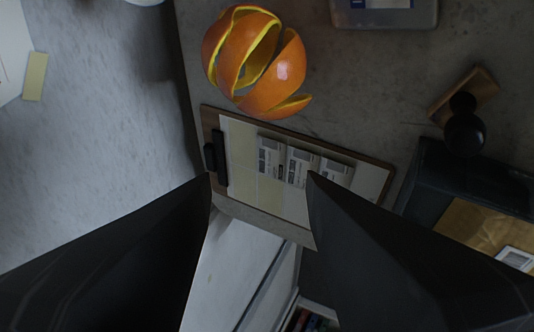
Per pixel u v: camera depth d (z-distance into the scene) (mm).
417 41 209
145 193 398
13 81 193
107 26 259
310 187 103
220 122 367
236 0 255
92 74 265
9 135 205
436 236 56
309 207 105
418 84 231
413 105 245
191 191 88
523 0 146
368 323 61
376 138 286
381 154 295
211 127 381
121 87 305
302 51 220
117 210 357
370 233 60
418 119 251
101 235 60
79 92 258
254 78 273
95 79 270
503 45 175
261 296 1365
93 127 288
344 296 76
